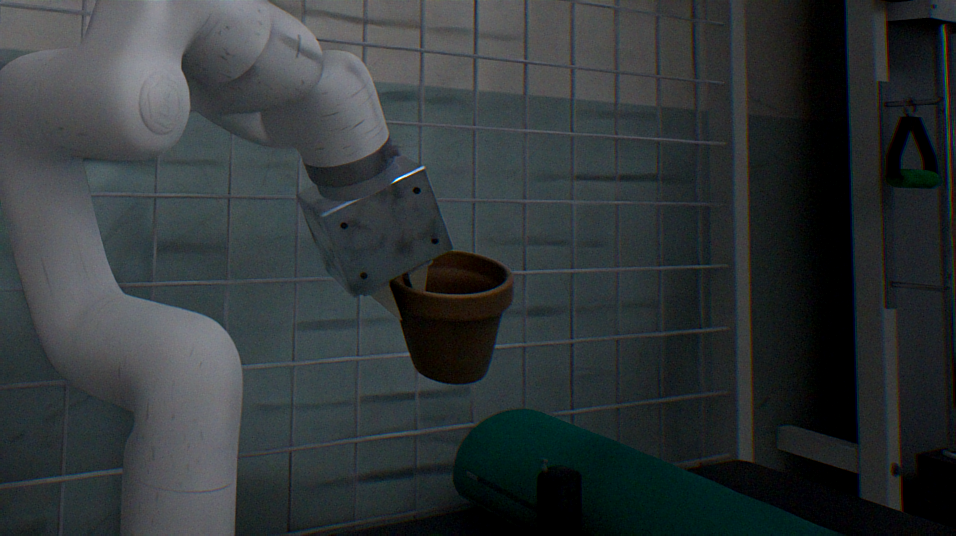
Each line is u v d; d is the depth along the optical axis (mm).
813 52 1637
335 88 692
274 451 1001
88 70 554
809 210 1600
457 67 1252
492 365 1246
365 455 1143
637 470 897
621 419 1354
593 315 1341
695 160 1469
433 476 1189
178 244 1045
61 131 573
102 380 616
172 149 1049
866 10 1443
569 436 988
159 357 580
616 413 1261
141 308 626
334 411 1126
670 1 1466
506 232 1274
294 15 1137
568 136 1341
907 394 1496
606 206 1368
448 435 1204
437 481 1191
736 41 1400
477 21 1184
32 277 654
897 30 1553
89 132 551
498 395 1248
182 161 1054
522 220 1289
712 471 1169
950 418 1416
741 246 1373
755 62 1557
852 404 1622
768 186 1551
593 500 883
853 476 1610
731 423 1352
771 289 1537
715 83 1389
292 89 647
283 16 643
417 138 1212
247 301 1081
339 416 1129
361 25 1183
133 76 538
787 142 1584
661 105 1439
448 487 1199
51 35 992
